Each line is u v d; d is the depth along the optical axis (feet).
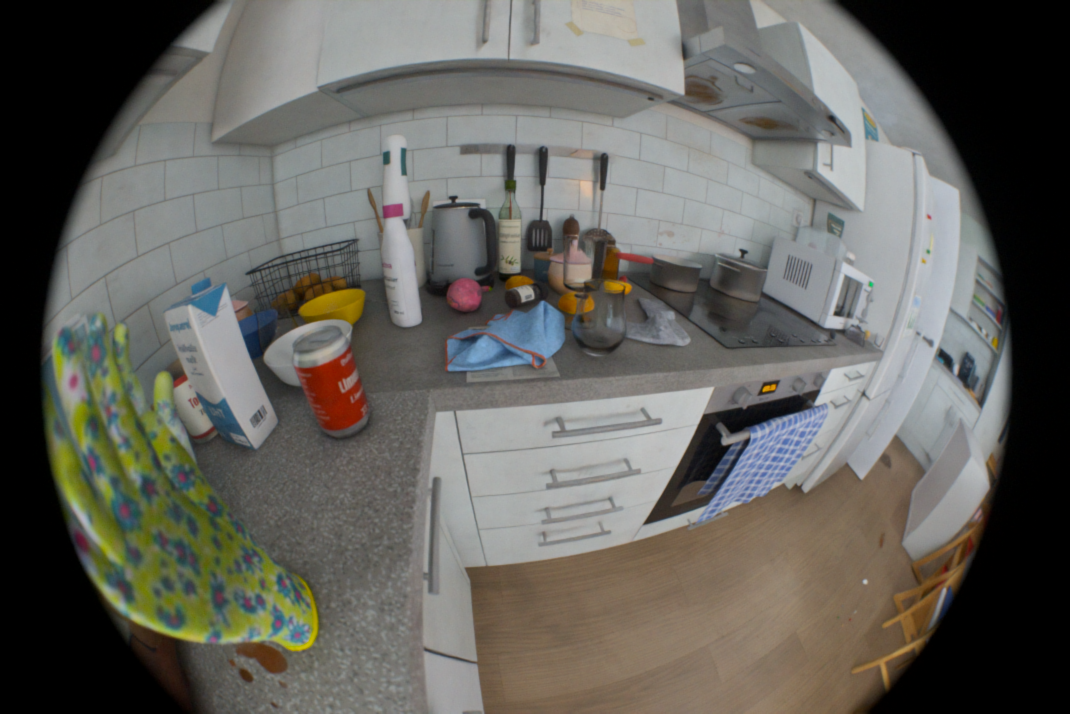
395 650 0.404
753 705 0.982
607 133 2.311
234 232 1.563
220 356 0.654
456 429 1.580
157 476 0.172
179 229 0.896
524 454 1.765
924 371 1.845
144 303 0.699
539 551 2.638
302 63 0.817
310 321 1.475
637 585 2.844
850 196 1.711
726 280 2.710
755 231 3.038
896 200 1.137
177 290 1.017
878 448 2.985
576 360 1.458
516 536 2.370
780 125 1.524
